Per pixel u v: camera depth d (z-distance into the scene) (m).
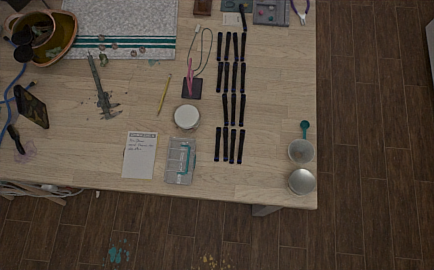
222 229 1.686
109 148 0.901
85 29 1.027
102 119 0.930
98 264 1.635
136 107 0.942
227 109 0.926
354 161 1.801
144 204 1.732
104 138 0.911
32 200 1.743
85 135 0.914
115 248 1.658
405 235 1.669
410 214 1.704
